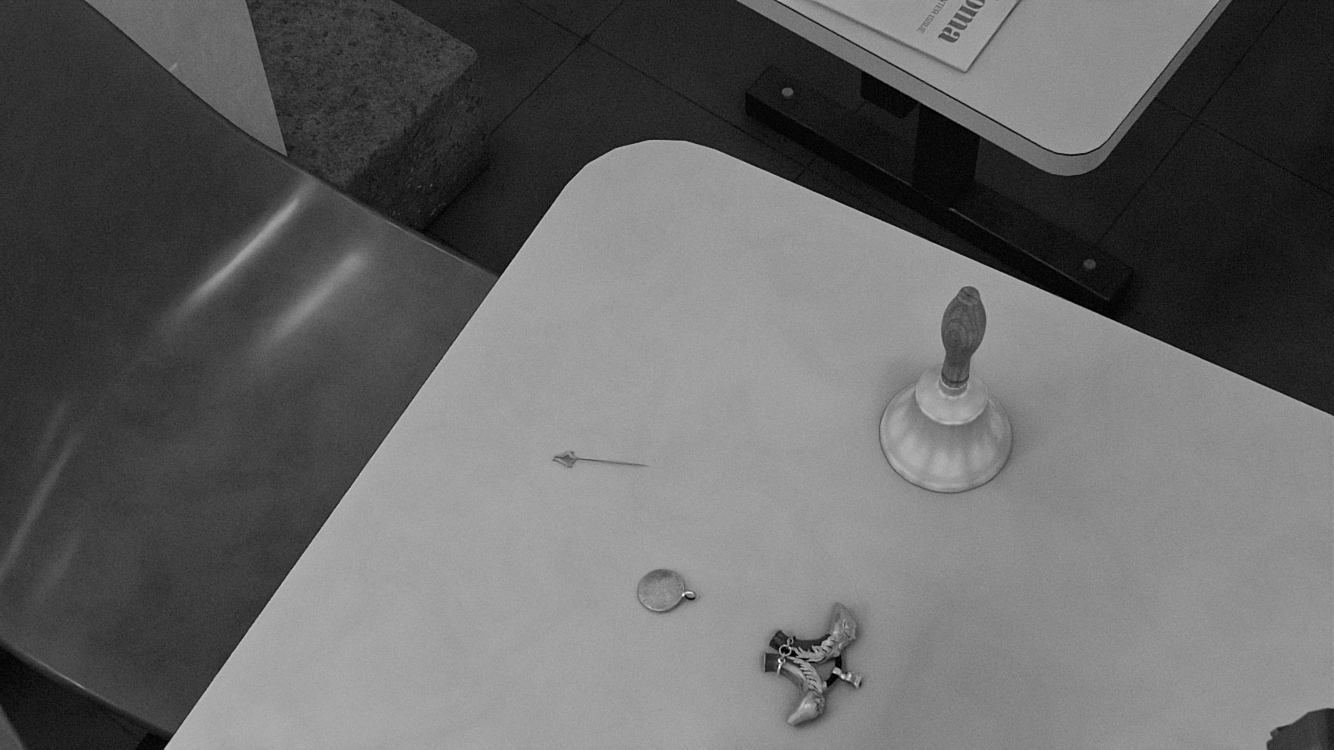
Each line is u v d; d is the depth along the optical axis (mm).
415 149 2331
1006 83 1949
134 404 1813
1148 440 1427
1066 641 1354
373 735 1338
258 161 1856
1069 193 2440
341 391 1824
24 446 1750
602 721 1338
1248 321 2342
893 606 1372
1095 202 2432
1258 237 2399
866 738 1325
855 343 1475
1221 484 1408
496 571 1395
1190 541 1387
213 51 2042
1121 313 2353
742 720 1335
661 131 2506
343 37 2353
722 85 2538
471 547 1405
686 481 1424
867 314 1487
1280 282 2366
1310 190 2430
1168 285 2370
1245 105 2496
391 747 1334
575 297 1503
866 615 1369
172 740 1341
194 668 1677
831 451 1432
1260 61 2530
